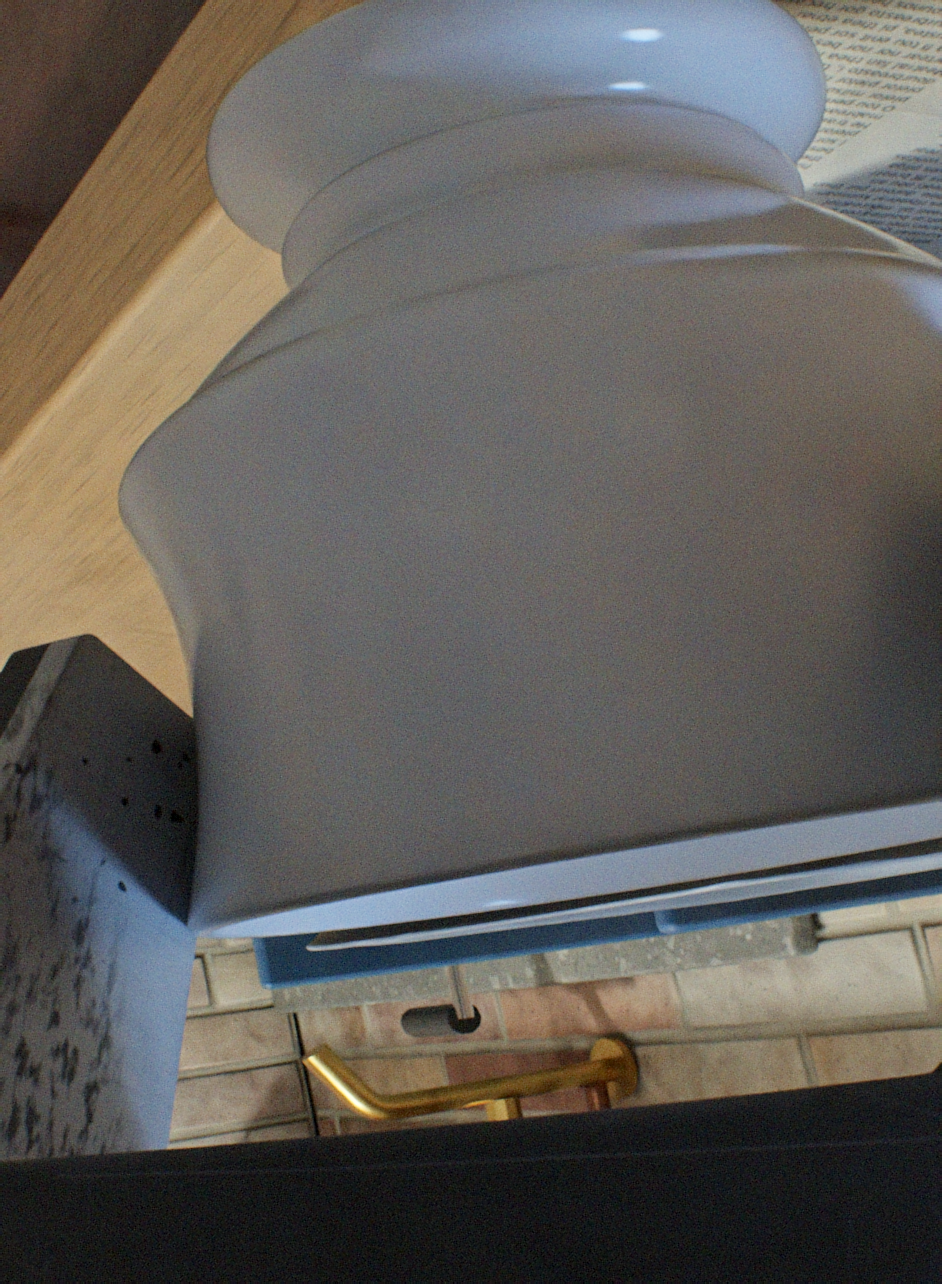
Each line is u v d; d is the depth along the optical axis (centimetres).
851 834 18.6
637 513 12.2
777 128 16.0
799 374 12.4
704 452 12.3
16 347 42.7
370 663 12.7
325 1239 7.9
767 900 59.4
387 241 14.2
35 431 42.3
